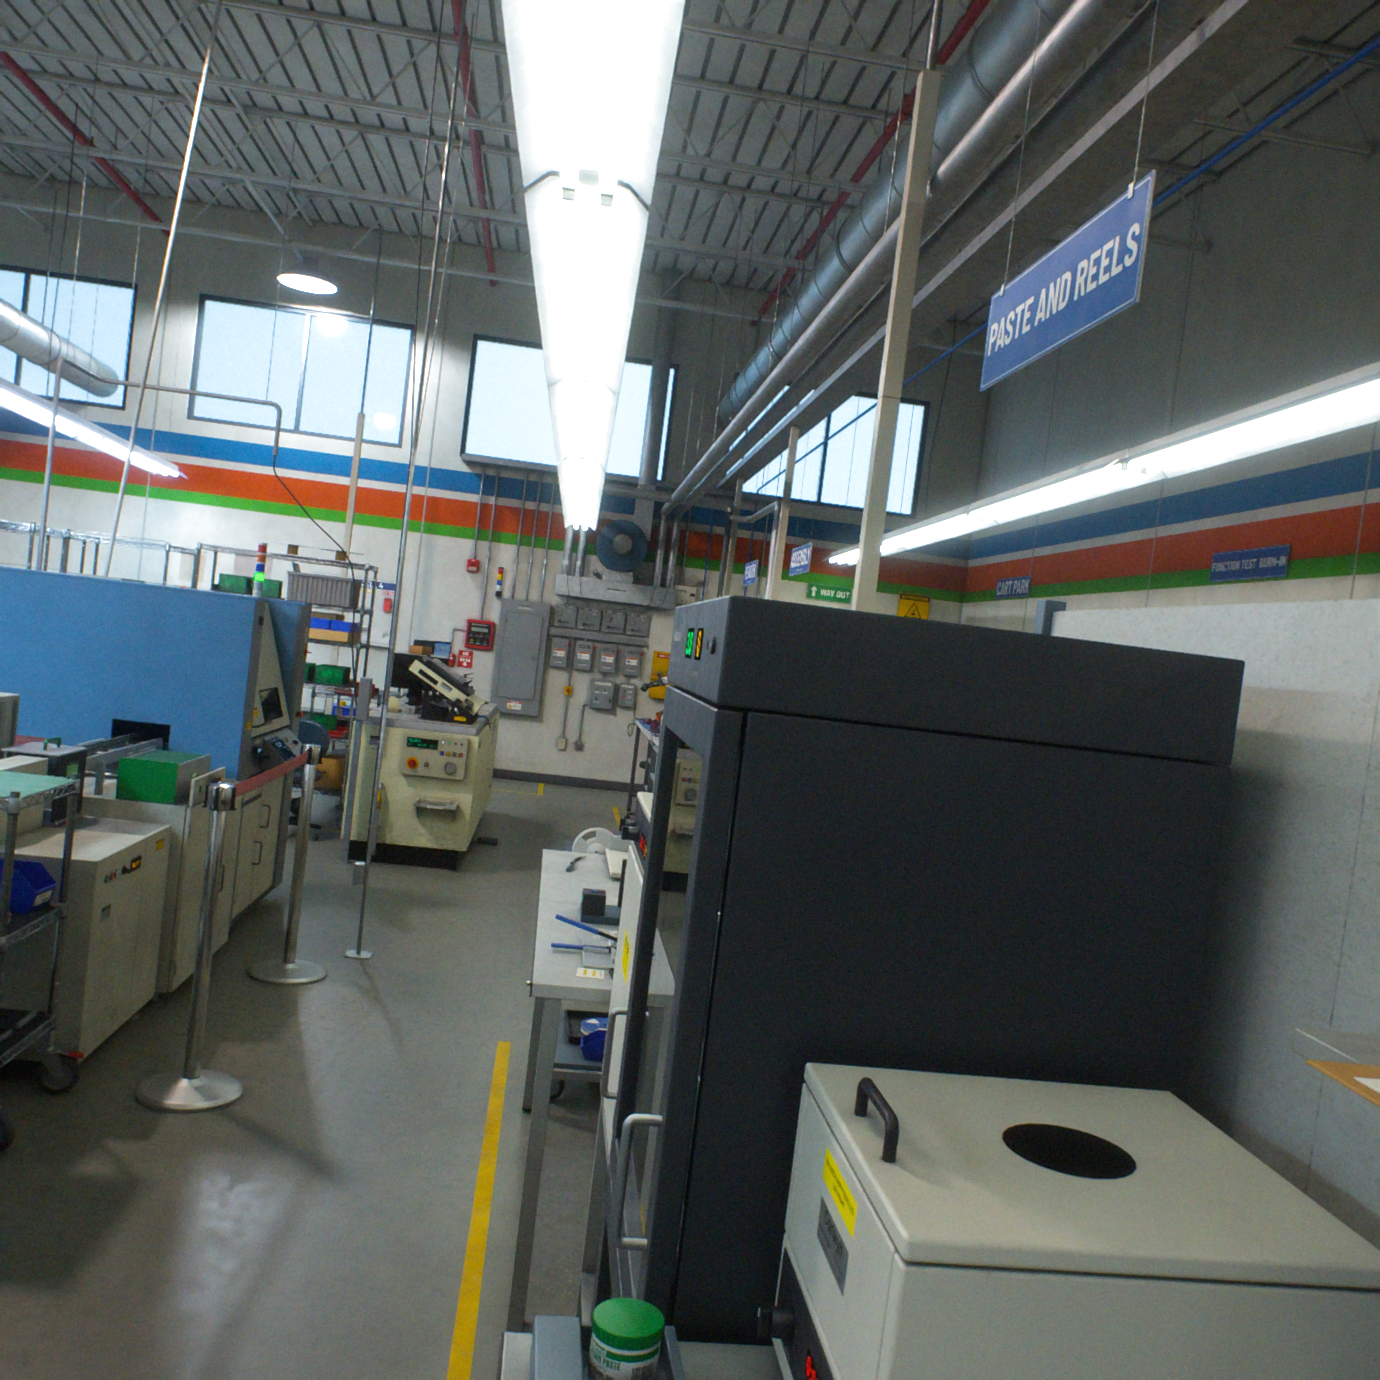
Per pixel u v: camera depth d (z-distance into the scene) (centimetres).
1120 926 135.4
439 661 847.9
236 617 544.9
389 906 682.2
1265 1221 101.5
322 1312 283.2
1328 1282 94.9
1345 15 673.1
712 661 136.1
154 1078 398.5
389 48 854.2
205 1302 281.3
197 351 1255.7
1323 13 295.6
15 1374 247.7
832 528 1337.8
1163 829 135.3
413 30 820.8
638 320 1301.8
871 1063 133.0
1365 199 715.2
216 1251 303.8
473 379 1291.0
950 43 681.0
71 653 537.8
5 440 1236.3
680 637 175.6
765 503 1328.0
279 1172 349.9
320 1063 436.8
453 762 789.8
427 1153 374.3
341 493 1276.7
